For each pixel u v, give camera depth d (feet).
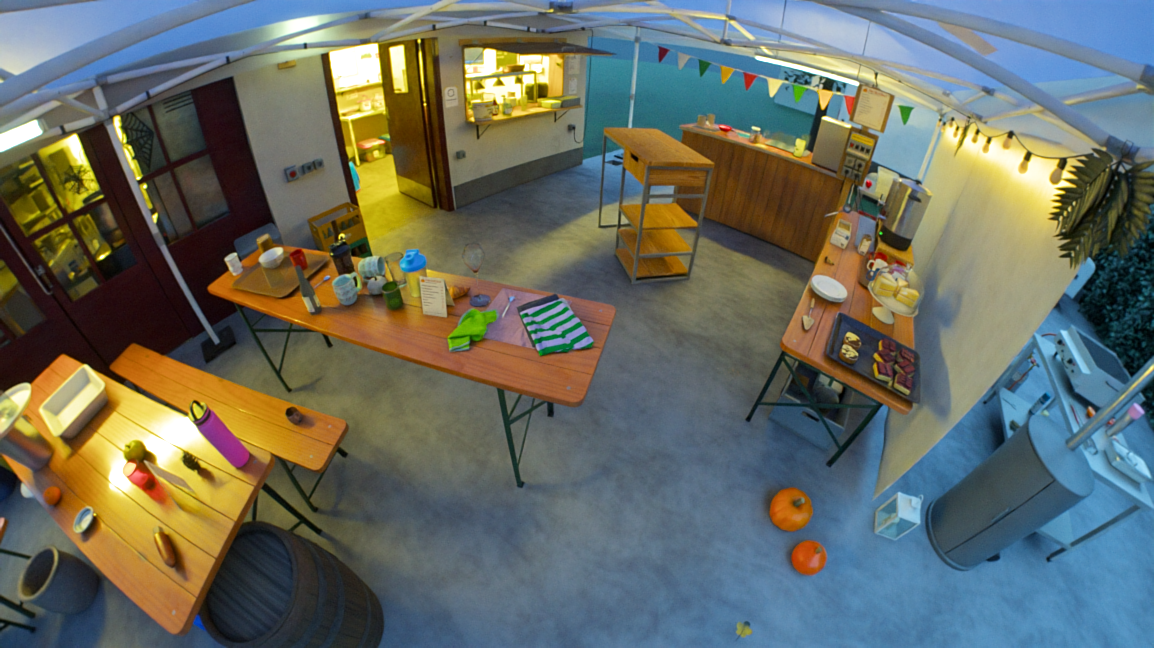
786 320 8.999
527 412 5.165
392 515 4.988
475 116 11.189
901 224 6.124
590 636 3.963
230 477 2.642
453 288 4.825
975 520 3.767
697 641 3.891
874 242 7.117
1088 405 3.739
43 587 1.774
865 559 4.522
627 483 5.707
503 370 3.986
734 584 4.463
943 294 5.686
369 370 7.141
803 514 4.794
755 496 5.514
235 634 1.954
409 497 5.250
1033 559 3.779
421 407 6.572
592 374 4.010
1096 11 0.993
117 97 3.367
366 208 13.312
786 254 11.710
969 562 3.884
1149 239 6.581
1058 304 11.884
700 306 9.227
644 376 7.429
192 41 3.998
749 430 6.503
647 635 3.977
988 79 4.507
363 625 3.152
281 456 3.896
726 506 5.400
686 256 11.053
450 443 6.064
